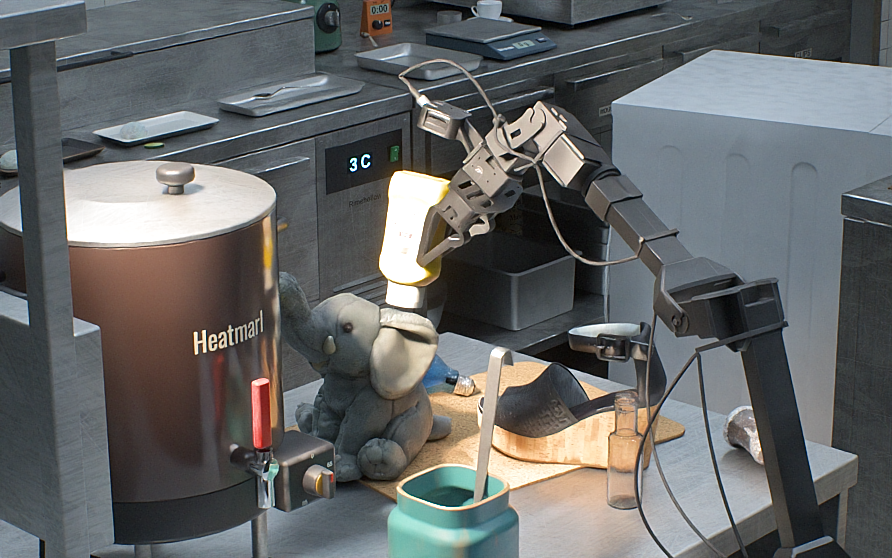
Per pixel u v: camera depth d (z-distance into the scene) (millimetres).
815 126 4307
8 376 1971
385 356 2500
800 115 4390
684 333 2062
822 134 4305
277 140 4253
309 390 2844
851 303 3781
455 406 2770
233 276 2108
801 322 4450
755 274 4466
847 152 4290
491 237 5439
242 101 4430
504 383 2848
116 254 2049
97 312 2070
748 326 2018
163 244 2056
